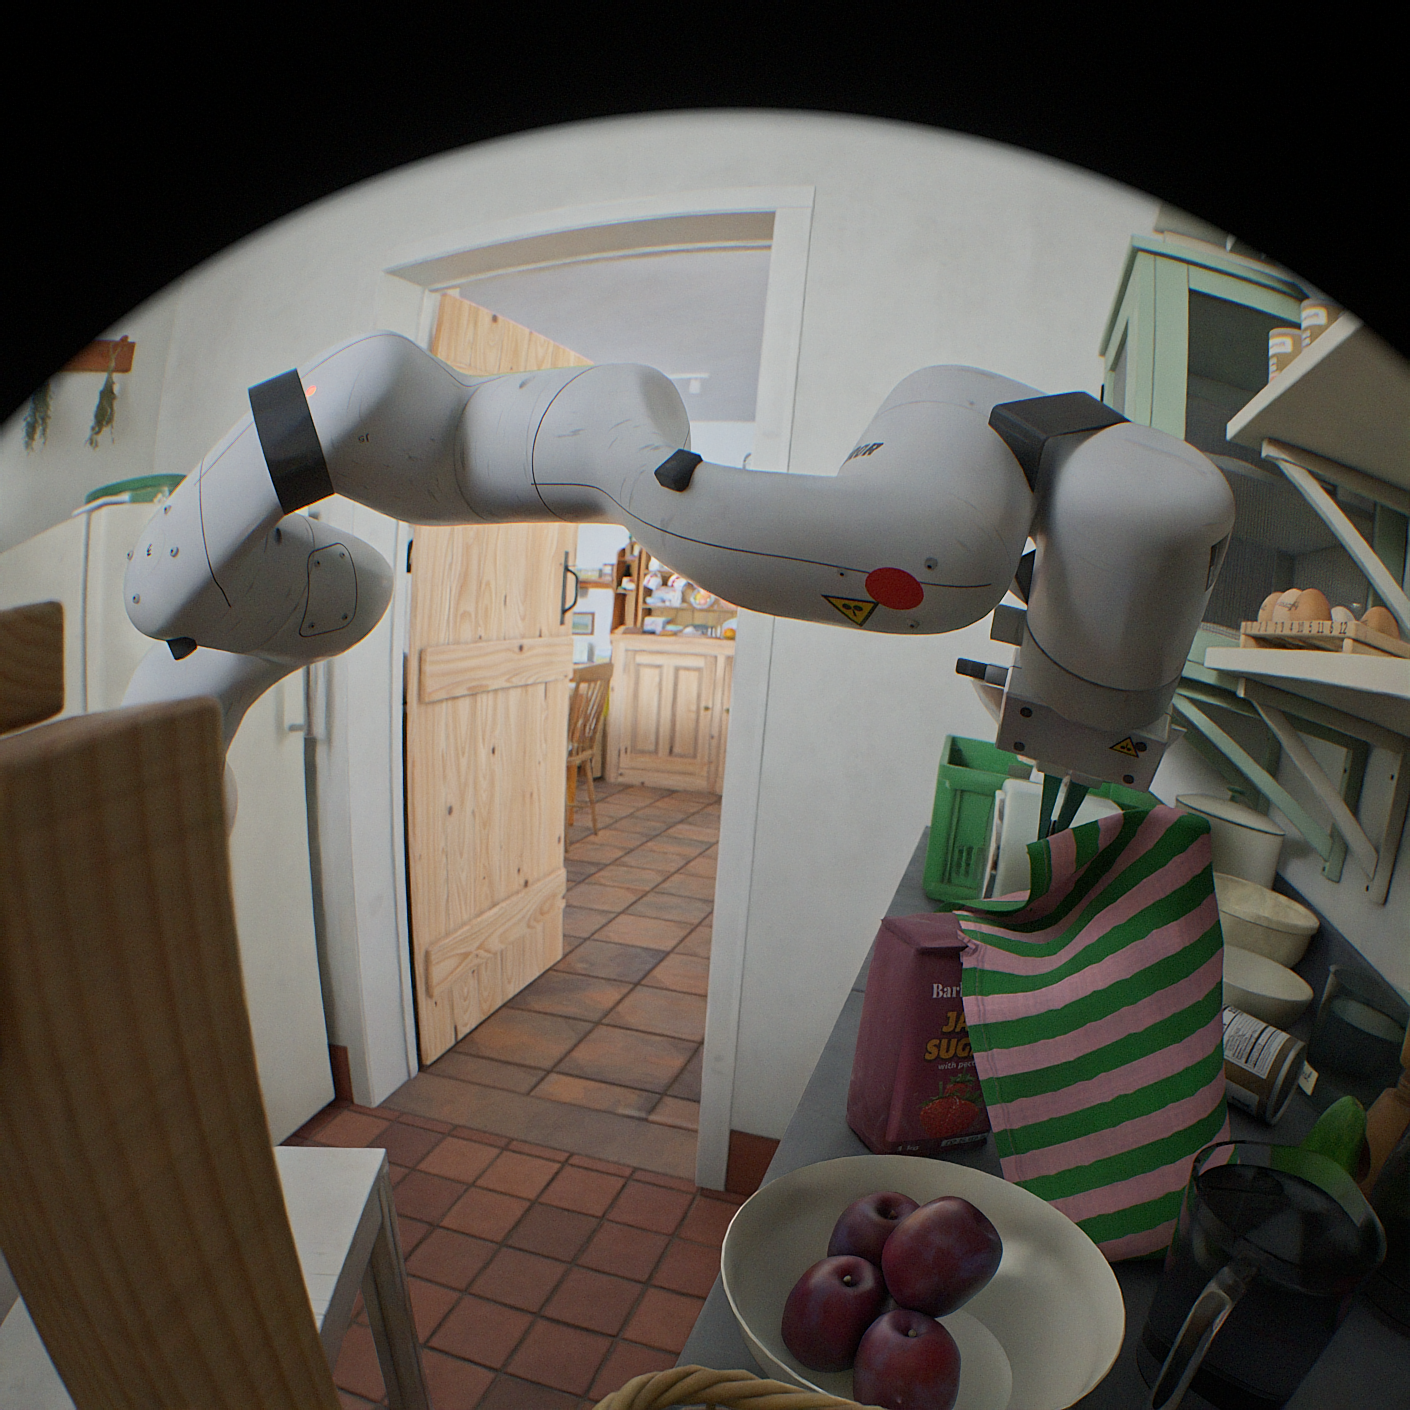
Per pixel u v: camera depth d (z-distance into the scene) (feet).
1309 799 3.412
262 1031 5.766
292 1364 0.507
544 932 9.213
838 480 0.802
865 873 5.116
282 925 5.707
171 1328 0.394
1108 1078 1.623
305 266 3.539
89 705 3.579
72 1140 0.314
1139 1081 1.594
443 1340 5.003
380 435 0.918
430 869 6.854
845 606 0.950
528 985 9.228
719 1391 0.811
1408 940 2.397
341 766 5.585
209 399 4.224
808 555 0.886
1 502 3.388
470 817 7.226
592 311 8.423
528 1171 6.476
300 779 5.441
